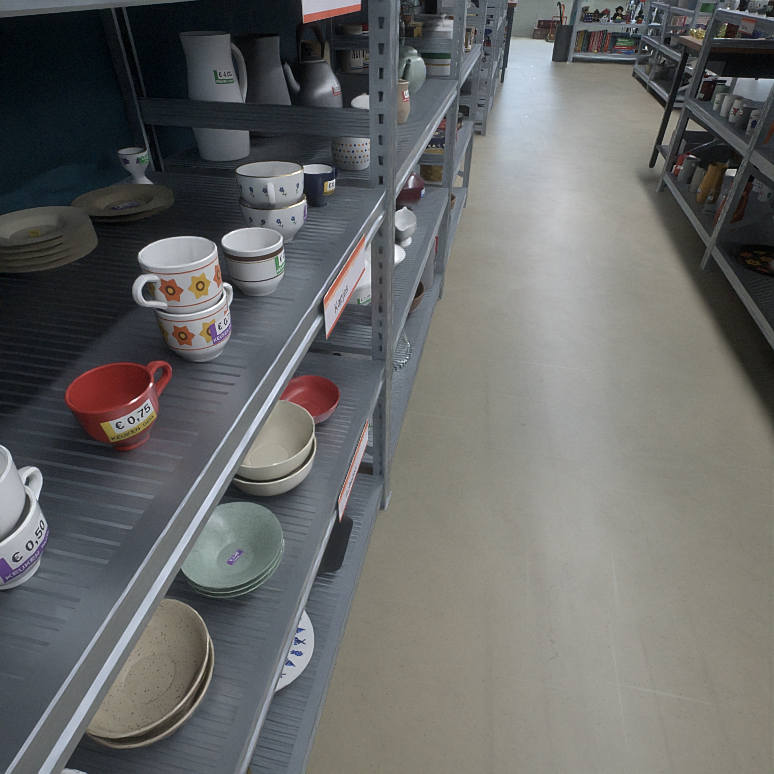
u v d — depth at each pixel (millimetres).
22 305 612
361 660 1159
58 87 811
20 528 309
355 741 1037
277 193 692
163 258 501
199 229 793
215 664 668
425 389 1910
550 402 1859
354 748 1028
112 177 950
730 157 3736
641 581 1316
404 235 1616
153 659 632
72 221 684
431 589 1293
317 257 721
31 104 769
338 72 2011
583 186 3734
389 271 1051
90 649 306
